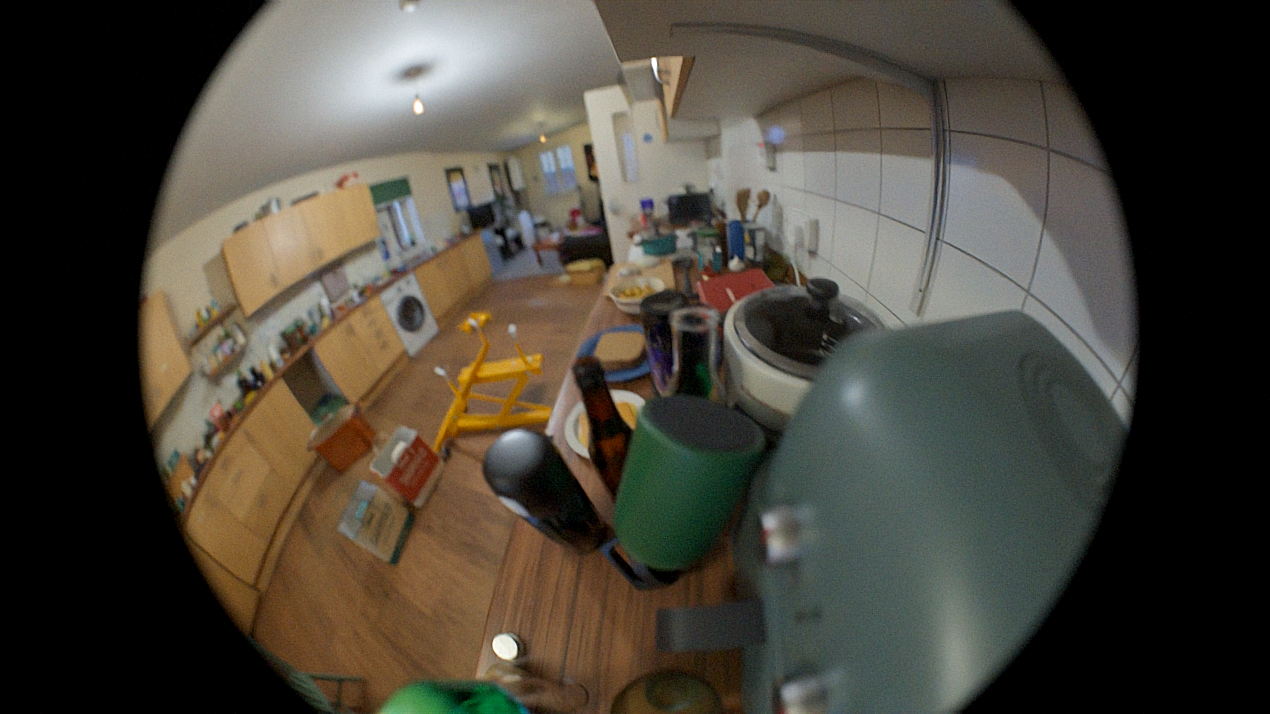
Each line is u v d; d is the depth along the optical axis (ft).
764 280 1.975
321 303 5.505
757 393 0.920
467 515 3.656
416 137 7.622
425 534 3.219
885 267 1.167
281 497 2.222
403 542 2.939
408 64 2.877
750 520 0.569
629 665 0.489
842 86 0.984
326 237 5.177
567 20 3.582
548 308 10.177
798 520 0.302
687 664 0.473
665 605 0.686
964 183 0.487
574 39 4.589
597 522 0.880
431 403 6.319
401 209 10.015
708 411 0.722
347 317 5.772
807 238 1.952
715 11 0.412
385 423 5.709
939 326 0.277
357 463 4.427
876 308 1.303
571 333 8.367
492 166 17.498
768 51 0.645
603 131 5.947
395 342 7.815
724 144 4.156
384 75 2.717
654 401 0.724
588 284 11.449
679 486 0.539
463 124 8.767
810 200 1.896
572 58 5.767
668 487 0.550
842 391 0.299
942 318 0.777
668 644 0.350
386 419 5.849
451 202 13.594
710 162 5.701
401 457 3.545
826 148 1.441
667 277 2.976
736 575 0.671
